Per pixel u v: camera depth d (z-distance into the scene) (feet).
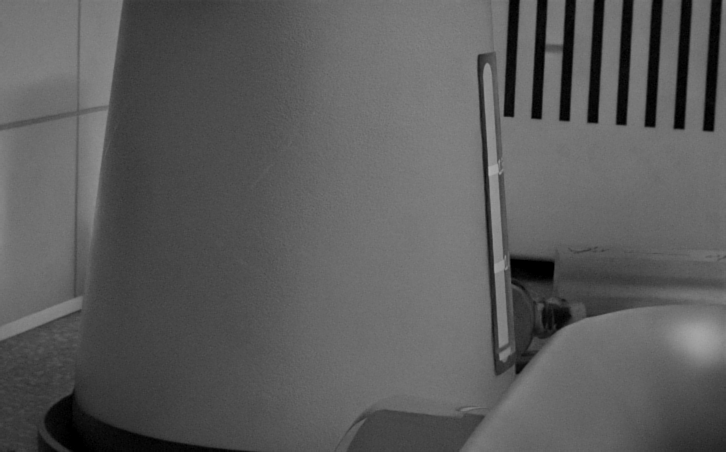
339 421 2.088
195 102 2.093
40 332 3.109
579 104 3.605
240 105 2.068
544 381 0.974
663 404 1.101
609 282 3.321
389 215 2.095
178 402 2.107
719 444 1.114
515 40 3.628
